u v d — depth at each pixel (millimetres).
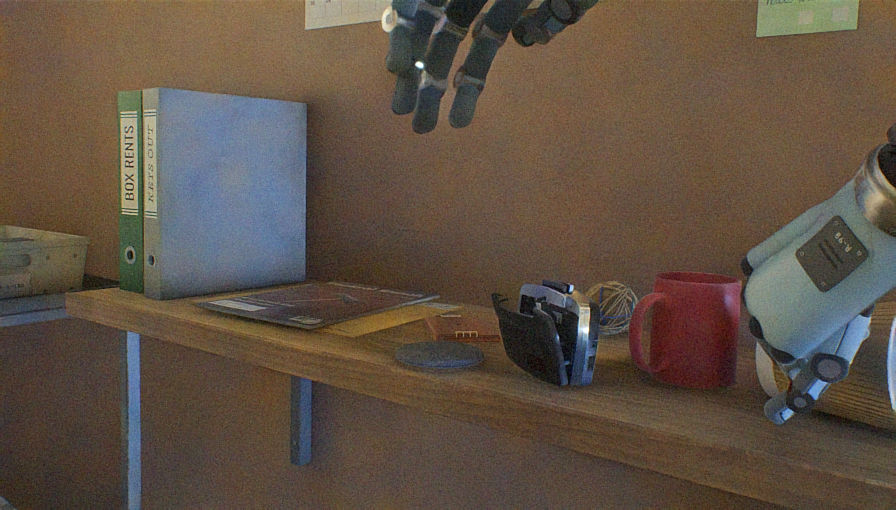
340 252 1227
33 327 1872
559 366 656
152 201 1035
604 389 671
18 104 1855
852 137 780
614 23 927
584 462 984
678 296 683
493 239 1049
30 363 1891
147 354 1577
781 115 819
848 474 488
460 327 867
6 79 1886
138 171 1075
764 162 832
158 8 1488
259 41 1316
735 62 845
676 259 897
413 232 1134
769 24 818
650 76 904
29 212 1852
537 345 676
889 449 540
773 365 621
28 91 1822
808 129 804
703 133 870
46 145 1784
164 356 1541
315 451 1288
